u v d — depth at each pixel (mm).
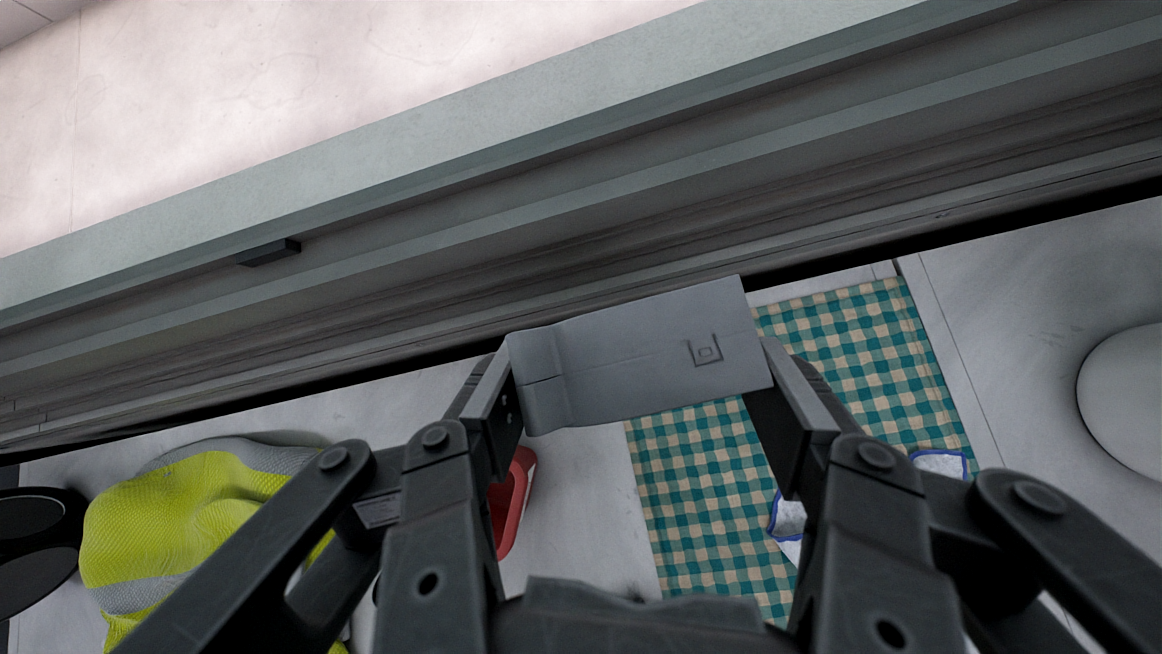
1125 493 268
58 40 1112
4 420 375
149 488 406
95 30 1082
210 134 926
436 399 386
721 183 221
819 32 272
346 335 314
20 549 386
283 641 54
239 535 57
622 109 236
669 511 325
